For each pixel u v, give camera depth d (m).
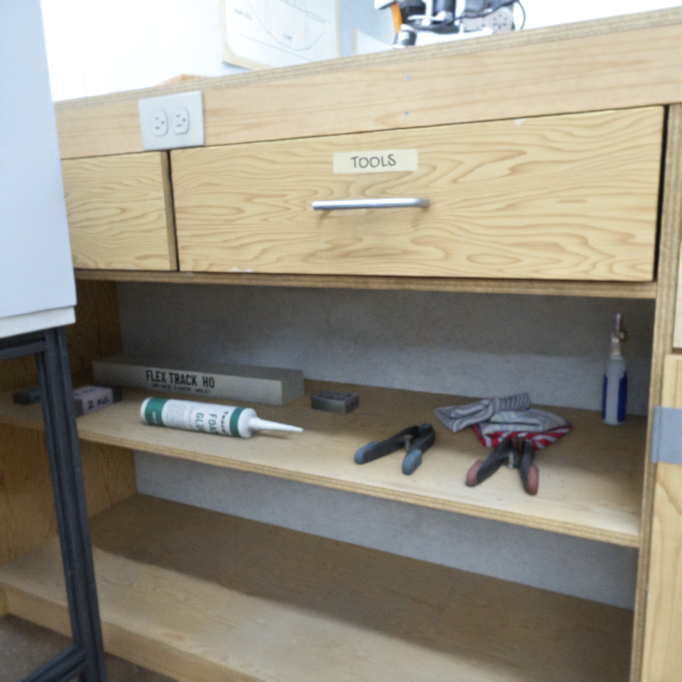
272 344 1.472
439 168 0.730
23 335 0.866
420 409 1.202
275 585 1.320
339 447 1.024
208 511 1.656
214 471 1.634
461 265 0.740
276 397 1.246
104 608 1.262
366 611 1.226
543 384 1.201
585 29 0.649
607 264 0.668
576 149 0.660
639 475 0.886
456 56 0.713
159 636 1.173
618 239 0.658
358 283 0.829
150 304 1.624
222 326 1.530
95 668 1.018
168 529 1.568
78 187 1.000
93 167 0.977
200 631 1.183
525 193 0.692
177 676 1.226
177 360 1.431
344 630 1.173
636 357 1.117
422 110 0.742
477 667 1.069
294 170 0.817
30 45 0.828
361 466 0.947
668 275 0.662
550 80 0.674
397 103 0.755
